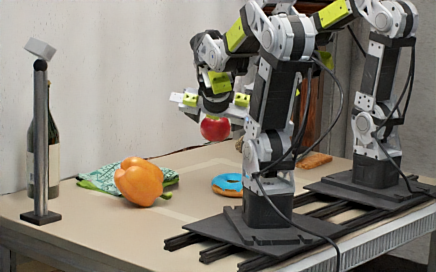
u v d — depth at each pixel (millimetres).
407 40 2107
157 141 2500
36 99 1926
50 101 2210
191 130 2613
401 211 2128
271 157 1856
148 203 2084
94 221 1994
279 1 1810
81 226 1961
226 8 2623
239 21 1883
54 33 2179
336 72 3888
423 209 2166
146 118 2463
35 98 1925
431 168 3798
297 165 2449
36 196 1973
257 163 1859
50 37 2175
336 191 2172
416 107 3797
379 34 2106
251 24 1832
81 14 2235
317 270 1829
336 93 3916
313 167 2453
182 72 2536
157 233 1938
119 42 2356
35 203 1976
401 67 3810
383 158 2154
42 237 1932
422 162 3819
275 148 1858
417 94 3785
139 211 2068
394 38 2085
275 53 1773
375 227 2029
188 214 2061
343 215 2094
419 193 2121
